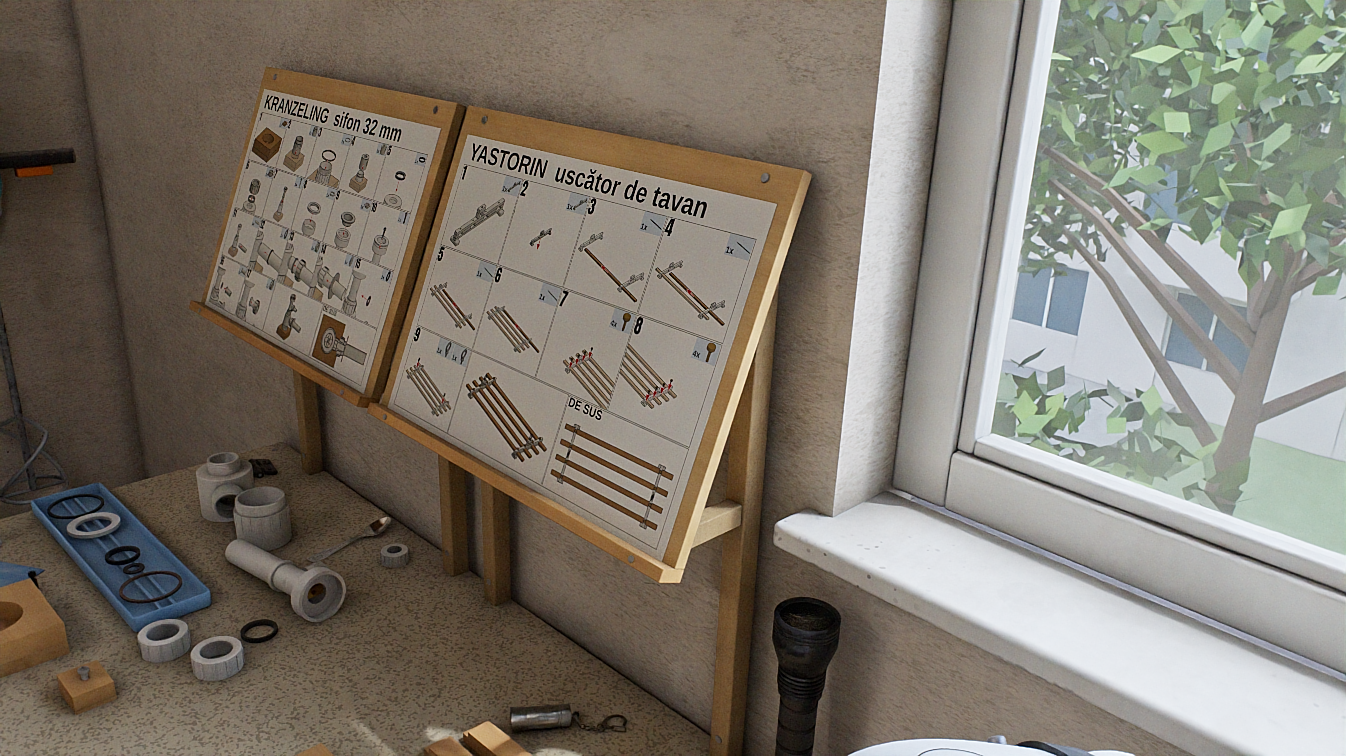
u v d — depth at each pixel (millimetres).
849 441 896
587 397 940
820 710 978
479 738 1039
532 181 1028
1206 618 832
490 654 1200
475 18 1106
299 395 1553
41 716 1072
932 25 807
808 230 859
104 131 1994
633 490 890
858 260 830
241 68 1521
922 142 844
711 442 844
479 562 1363
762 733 1044
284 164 1349
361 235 1211
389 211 1181
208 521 1454
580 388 947
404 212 1162
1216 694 703
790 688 897
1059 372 4762
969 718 857
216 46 1563
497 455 1008
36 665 1148
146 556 1358
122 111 1902
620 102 980
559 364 969
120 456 2268
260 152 1395
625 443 903
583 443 935
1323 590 725
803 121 837
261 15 1441
